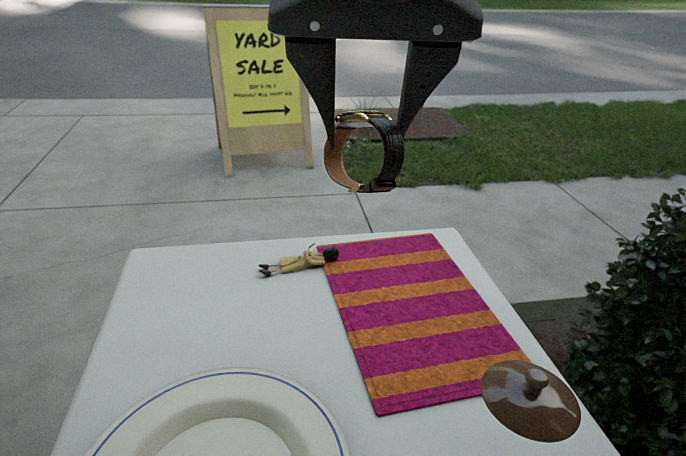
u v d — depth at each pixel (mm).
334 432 480
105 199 2401
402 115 323
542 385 393
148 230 2168
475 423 524
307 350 606
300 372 575
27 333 1594
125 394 539
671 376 976
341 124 345
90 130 3213
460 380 569
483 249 2142
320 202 2467
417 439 504
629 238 2277
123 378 558
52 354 1519
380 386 557
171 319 645
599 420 1165
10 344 1550
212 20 2417
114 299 677
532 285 1927
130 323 636
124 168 2724
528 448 501
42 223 2184
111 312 653
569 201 2589
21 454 1234
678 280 991
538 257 2105
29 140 3015
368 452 489
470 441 505
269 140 2701
